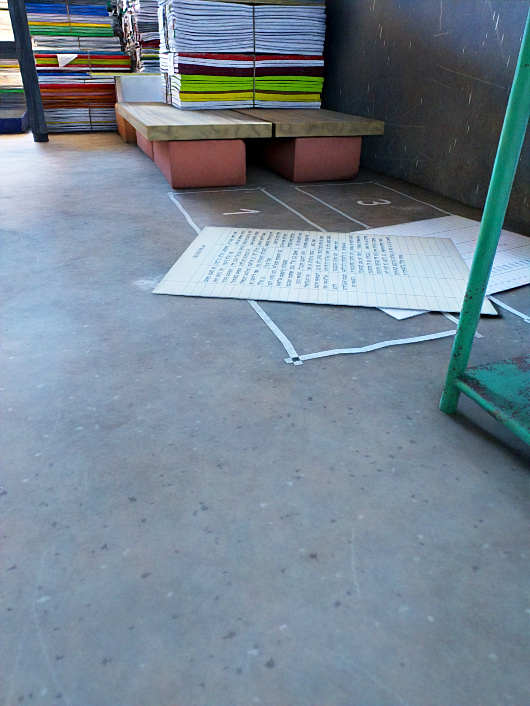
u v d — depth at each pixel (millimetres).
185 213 688
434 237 601
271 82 1040
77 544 217
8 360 348
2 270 496
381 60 915
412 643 182
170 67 1026
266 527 227
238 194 795
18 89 1949
